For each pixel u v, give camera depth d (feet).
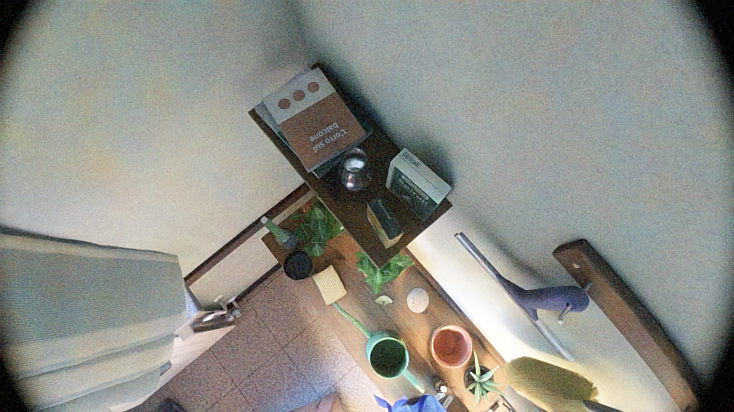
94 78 1.296
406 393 3.352
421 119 1.466
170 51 1.468
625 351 1.276
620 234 0.914
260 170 2.929
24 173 1.347
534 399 1.827
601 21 0.587
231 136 2.287
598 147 0.794
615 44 0.594
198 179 2.402
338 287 3.558
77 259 1.186
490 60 0.908
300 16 1.780
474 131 1.201
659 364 1.025
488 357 3.429
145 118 1.659
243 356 5.702
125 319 1.361
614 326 1.238
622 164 0.763
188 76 1.653
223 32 1.592
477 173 1.381
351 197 1.827
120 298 1.364
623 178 0.786
